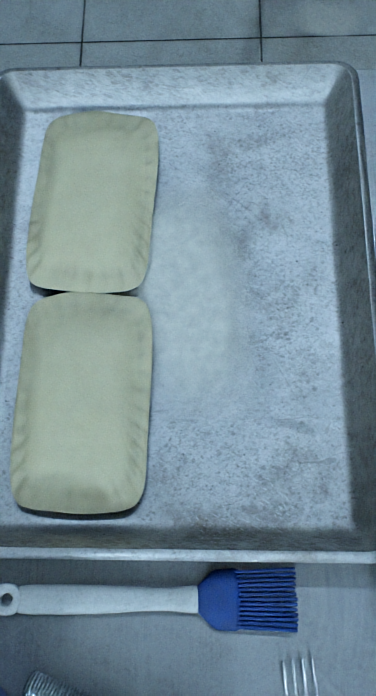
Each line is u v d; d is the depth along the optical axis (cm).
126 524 49.4
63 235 54.9
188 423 51.6
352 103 56.5
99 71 58.8
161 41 173.2
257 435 51.1
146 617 47.7
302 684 45.8
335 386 52.0
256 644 46.8
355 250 53.4
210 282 55.2
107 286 54.5
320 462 50.2
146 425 50.8
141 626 47.5
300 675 46.0
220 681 46.1
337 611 47.2
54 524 49.6
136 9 176.9
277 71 58.3
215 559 45.6
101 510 49.0
